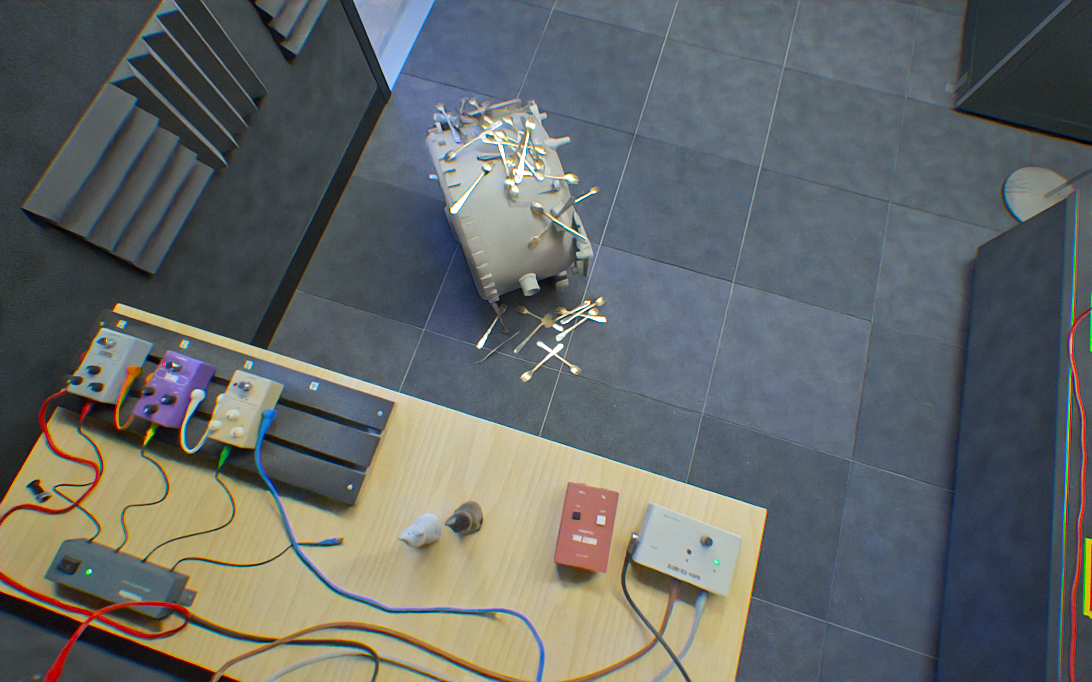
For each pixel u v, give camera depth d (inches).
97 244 41.03
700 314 69.25
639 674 30.67
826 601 59.62
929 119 77.97
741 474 63.53
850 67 80.61
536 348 67.88
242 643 31.06
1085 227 54.75
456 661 30.57
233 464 32.66
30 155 35.68
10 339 37.85
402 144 76.48
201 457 34.07
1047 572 46.76
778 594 59.81
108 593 30.51
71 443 34.30
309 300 69.63
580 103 78.58
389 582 32.02
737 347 68.01
